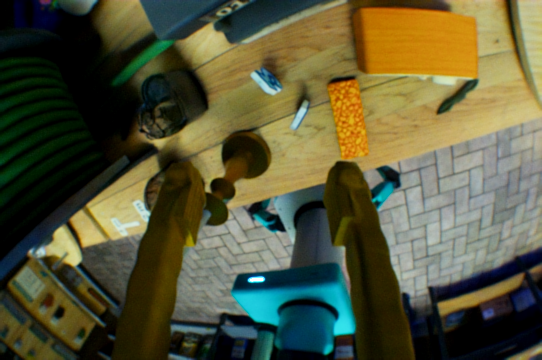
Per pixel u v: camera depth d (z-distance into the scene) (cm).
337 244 12.6
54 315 226.0
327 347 47.4
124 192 53.8
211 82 36.1
